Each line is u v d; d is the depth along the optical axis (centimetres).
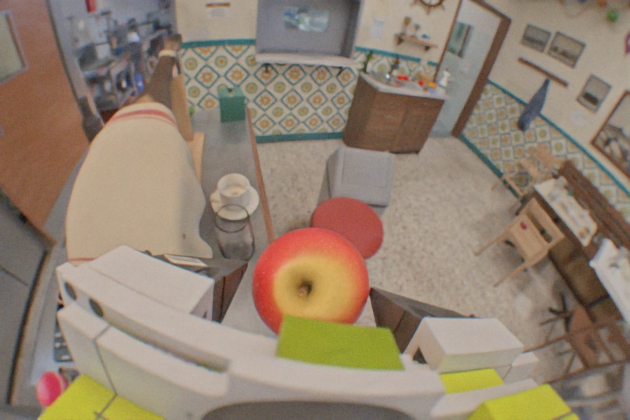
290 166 238.5
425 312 8.7
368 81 212.9
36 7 80.6
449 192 239.8
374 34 199.4
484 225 207.1
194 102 204.5
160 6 500.8
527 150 202.7
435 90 228.5
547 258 176.7
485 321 7.0
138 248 28.4
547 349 105.1
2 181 74.5
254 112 231.4
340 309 10.8
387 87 199.5
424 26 200.3
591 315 112.6
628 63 83.9
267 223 56.7
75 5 179.5
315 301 11.2
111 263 6.1
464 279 159.6
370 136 239.8
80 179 29.5
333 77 225.4
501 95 253.7
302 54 203.0
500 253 180.7
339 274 11.4
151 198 32.3
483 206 229.4
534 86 201.2
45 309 40.4
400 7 182.1
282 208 197.5
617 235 111.6
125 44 297.5
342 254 12.2
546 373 90.7
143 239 29.2
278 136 260.6
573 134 162.4
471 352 5.3
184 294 6.1
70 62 136.2
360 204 108.2
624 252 83.8
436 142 322.9
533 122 213.2
